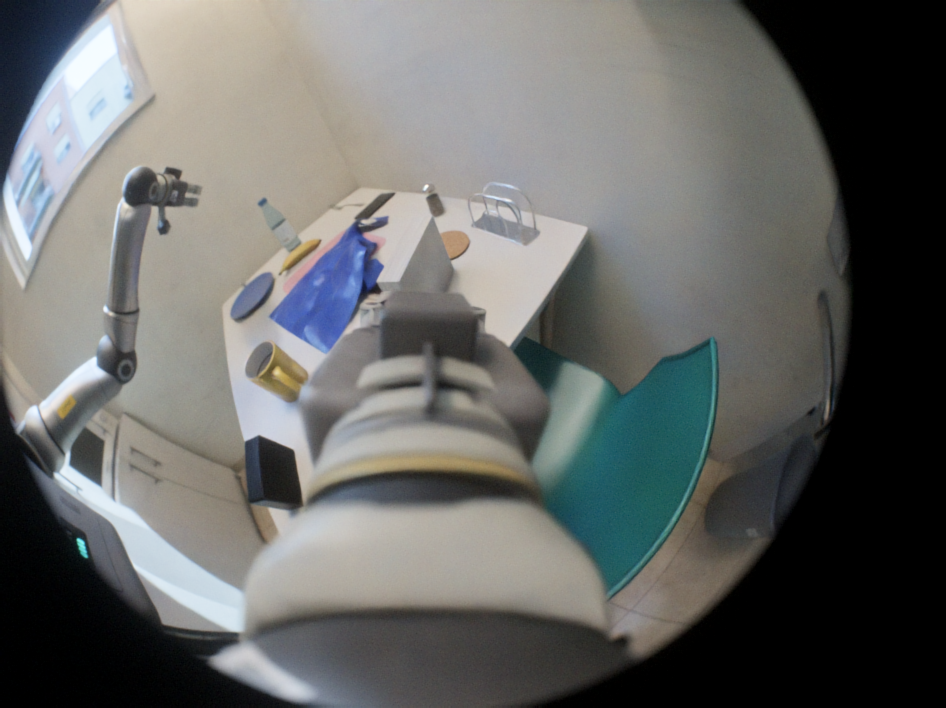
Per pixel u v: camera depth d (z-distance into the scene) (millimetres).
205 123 581
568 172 400
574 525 254
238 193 771
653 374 313
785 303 124
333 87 662
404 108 561
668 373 259
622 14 130
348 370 83
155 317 663
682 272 322
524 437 70
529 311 375
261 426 396
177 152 553
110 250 466
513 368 89
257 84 638
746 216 162
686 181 232
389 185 897
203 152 623
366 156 856
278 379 351
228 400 971
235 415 1012
